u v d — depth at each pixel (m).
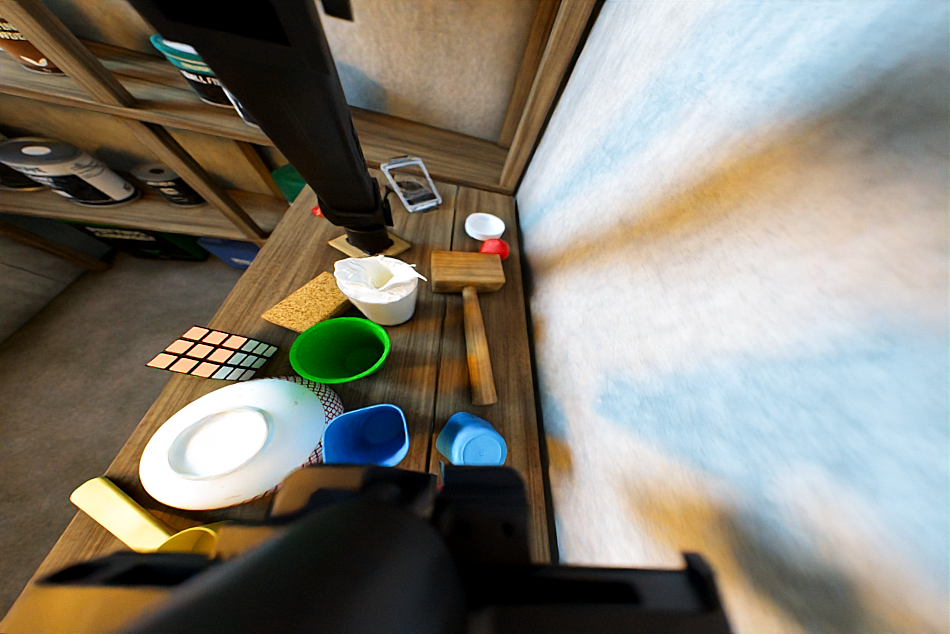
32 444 0.708
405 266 0.261
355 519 0.052
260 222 0.834
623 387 0.212
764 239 0.131
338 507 0.058
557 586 0.060
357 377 0.218
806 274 0.115
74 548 0.192
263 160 0.763
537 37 0.500
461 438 0.220
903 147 0.094
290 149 0.164
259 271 0.348
